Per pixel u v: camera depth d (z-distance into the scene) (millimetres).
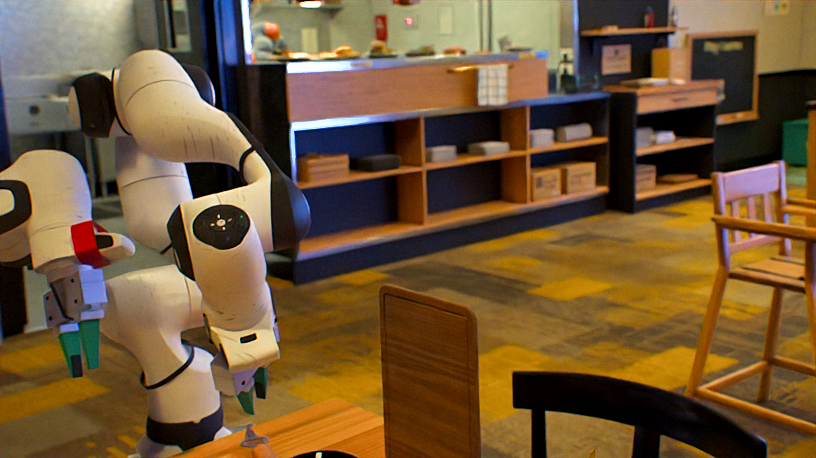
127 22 9361
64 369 4149
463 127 6418
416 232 5877
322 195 5689
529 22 10266
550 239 6342
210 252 1162
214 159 1412
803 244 6016
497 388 3724
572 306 4792
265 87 5306
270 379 3909
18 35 8733
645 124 7887
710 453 1593
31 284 5619
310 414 1630
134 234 1580
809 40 9396
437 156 6040
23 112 8048
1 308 4612
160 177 1581
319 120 5295
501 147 6378
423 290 5169
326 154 5616
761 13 8924
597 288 5112
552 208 6783
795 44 9389
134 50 9430
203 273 1182
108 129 1519
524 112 6462
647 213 7138
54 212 1403
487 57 6124
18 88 8659
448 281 5340
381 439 1520
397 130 5996
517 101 6354
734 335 4299
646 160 7948
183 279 1552
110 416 3611
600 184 7175
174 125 1373
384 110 5600
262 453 1437
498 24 9952
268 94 5294
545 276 5389
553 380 1771
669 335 4312
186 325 1564
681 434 1647
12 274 4627
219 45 5225
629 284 5177
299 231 1291
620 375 3832
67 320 1406
